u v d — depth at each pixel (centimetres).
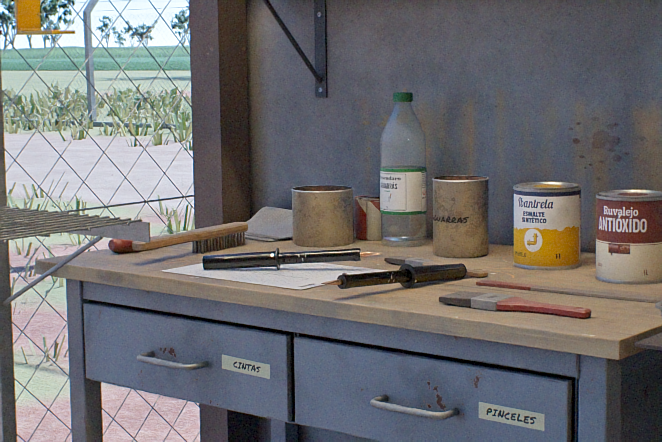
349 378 194.2
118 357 225.6
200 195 275.7
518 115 237.8
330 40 262.9
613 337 163.8
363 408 193.1
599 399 168.9
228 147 272.3
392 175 239.1
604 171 228.3
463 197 225.8
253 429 283.9
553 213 212.4
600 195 206.3
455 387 182.5
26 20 186.5
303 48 267.4
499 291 195.7
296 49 259.0
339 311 189.7
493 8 238.8
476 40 241.7
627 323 172.0
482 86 241.9
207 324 211.4
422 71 249.9
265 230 258.4
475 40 241.9
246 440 282.5
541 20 233.0
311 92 267.3
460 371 181.7
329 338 207.1
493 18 239.0
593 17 226.7
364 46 257.8
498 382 178.0
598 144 228.5
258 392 205.9
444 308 183.5
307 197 241.2
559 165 233.7
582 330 168.1
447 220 227.0
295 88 269.8
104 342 227.5
